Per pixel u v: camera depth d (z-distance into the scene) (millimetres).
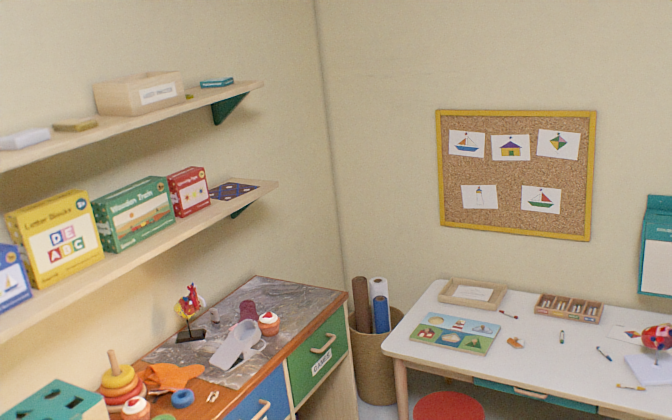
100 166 1777
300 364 2006
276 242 2574
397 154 2703
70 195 1572
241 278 2395
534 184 2420
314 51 2677
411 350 2298
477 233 2643
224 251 2291
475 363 2179
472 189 2564
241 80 2277
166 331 2073
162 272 2030
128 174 1868
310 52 2651
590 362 2113
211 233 2219
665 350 2126
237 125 2283
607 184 2288
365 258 3010
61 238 1555
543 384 2031
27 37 1549
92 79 1725
